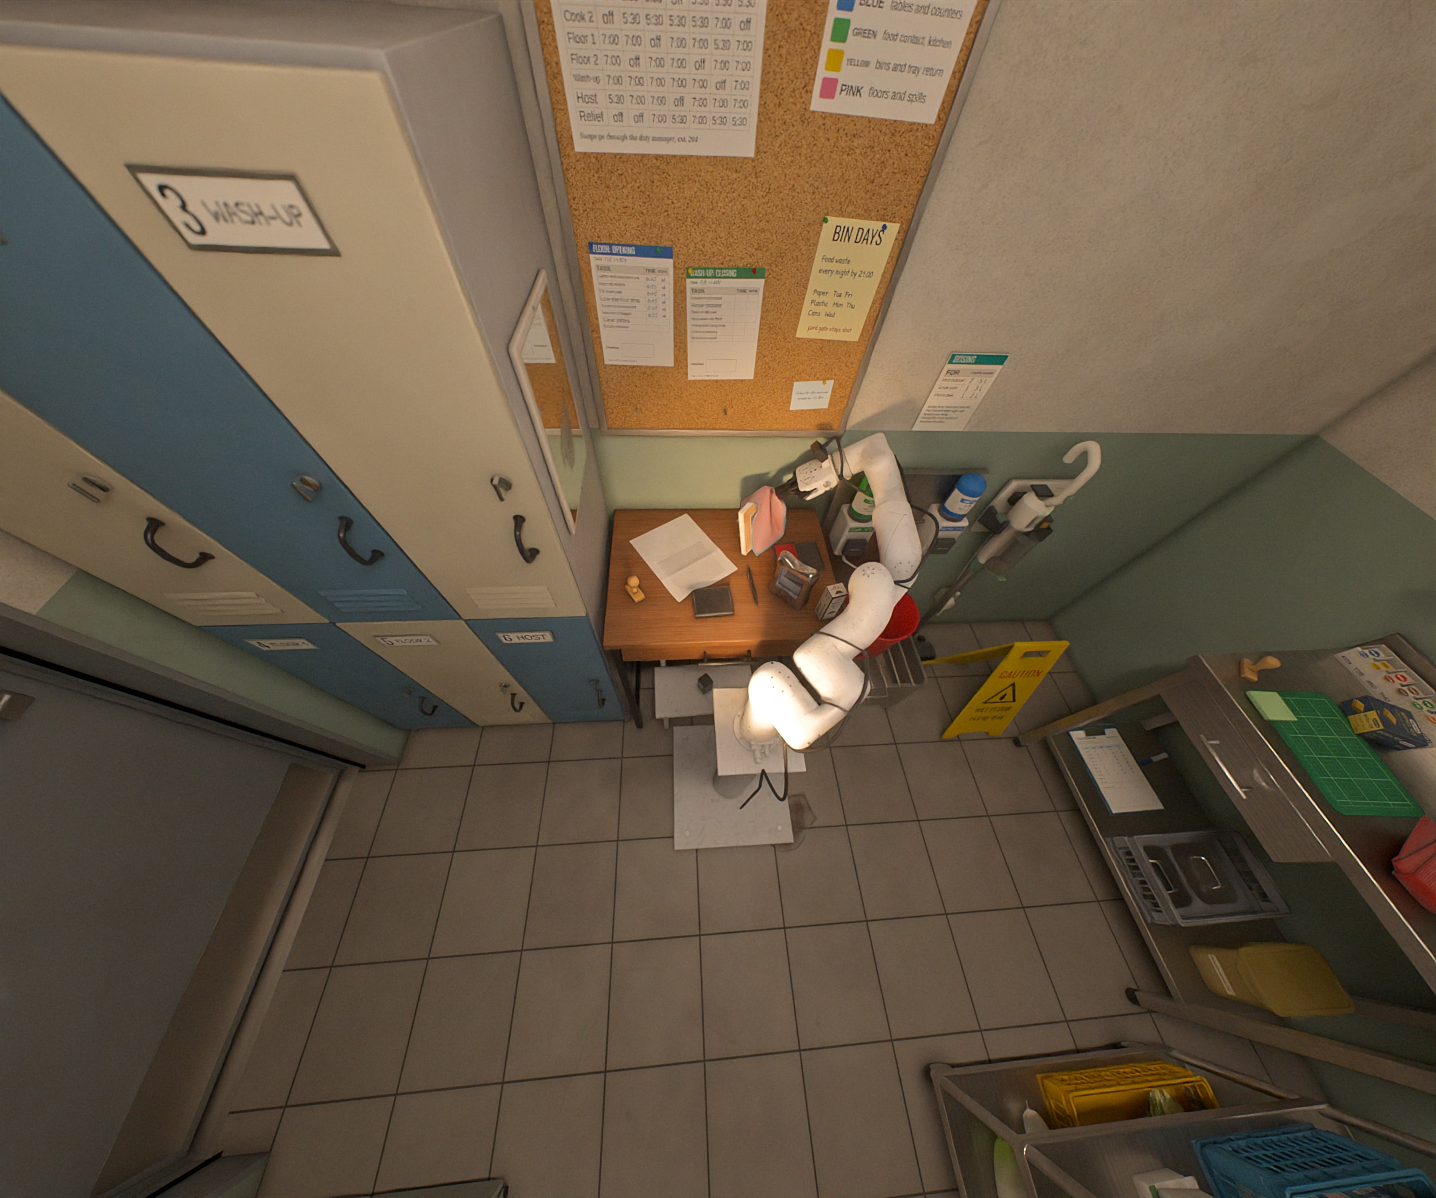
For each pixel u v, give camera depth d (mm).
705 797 1666
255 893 1312
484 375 529
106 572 792
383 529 749
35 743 872
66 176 365
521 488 684
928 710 1930
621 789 1677
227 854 1235
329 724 1357
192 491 650
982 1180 1078
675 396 1045
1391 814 960
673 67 616
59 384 507
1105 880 1592
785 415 1108
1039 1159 835
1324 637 1285
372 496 679
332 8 485
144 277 426
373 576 851
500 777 1678
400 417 569
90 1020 944
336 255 419
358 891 1454
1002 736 1881
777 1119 1216
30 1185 853
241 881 1271
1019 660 1534
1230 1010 1251
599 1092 1226
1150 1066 1189
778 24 591
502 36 575
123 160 359
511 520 744
